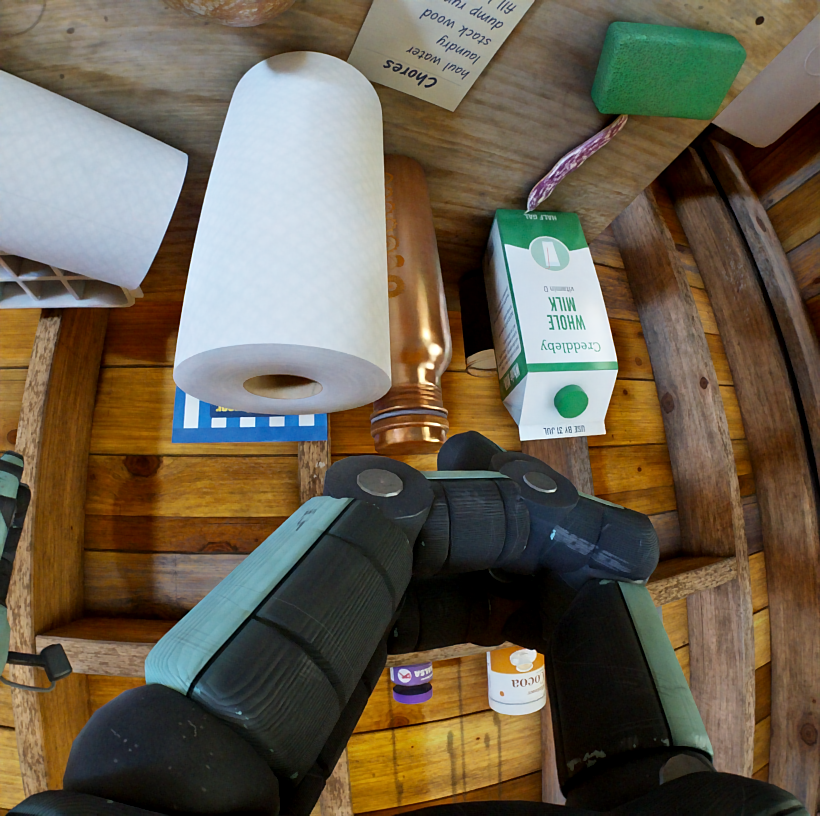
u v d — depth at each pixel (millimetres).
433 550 82
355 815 529
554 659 78
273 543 64
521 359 377
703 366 769
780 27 180
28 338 605
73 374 536
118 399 626
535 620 102
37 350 474
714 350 1012
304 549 62
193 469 628
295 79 222
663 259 858
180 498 611
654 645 68
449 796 571
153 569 571
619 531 88
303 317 181
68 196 210
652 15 198
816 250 843
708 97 235
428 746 589
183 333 192
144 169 240
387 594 65
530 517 91
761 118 613
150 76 228
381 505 78
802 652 714
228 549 609
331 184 208
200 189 349
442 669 633
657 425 880
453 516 84
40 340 479
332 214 203
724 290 1009
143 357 654
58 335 489
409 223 312
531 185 378
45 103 186
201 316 183
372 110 256
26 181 189
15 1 146
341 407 278
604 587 84
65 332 506
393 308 289
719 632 678
